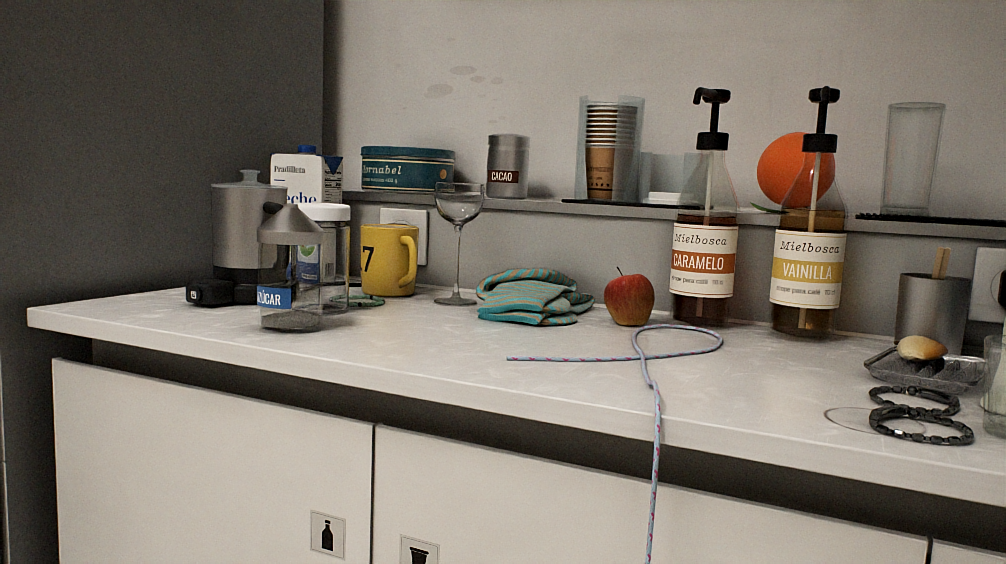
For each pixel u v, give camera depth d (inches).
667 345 31.98
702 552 22.79
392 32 52.76
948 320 31.02
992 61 38.32
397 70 52.91
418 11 51.74
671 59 44.98
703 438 21.62
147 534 33.22
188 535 32.13
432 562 26.97
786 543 21.73
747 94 43.39
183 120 42.10
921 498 21.95
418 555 27.20
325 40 55.18
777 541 21.83
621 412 22.58
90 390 33.82
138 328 30.96
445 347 29.70
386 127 53.77
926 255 34.56
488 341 31.17
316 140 52.39
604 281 41.15
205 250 44.42
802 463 20.55
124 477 33.47
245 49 45.71
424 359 27.59
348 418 28.20
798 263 33.66
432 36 51.49
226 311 35.13
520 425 27.19
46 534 37.10
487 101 50.27
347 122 55.12
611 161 41.92
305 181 43.63
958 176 39.46
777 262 34.61
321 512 28.91
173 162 41.77
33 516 36.41
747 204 44.02
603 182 42.26
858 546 20.92
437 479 26.53
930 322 31.19
